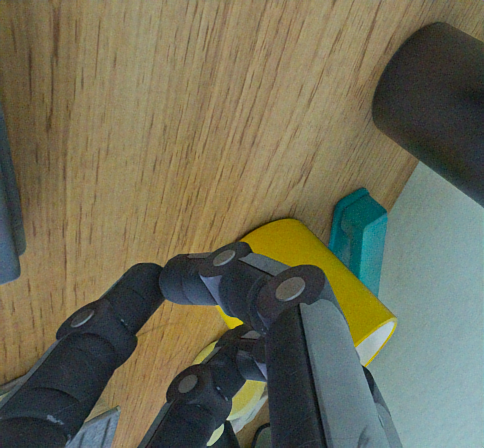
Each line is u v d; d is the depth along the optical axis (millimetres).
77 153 144
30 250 155
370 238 310
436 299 389
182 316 261
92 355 107
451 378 393
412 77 229
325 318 81
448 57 223
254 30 163
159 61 144
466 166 217
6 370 188
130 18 128
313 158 248
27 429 89
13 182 119
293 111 209
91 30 123
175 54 146
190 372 136
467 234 356
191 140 176
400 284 415
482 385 371
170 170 178
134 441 332
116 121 147
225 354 139
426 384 415
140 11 129
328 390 66
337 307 94
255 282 101
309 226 303
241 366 136
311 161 249
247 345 138
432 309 394
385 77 239
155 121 158
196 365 138
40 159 136
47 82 123
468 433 390
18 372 193
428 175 372
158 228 196
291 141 223
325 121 233
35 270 163
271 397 72
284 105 201
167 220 197
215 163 194
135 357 254
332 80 214
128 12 127
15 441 87
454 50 224
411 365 424
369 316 220
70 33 119
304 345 76
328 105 225
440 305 387
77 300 189
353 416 61
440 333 393
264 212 249
